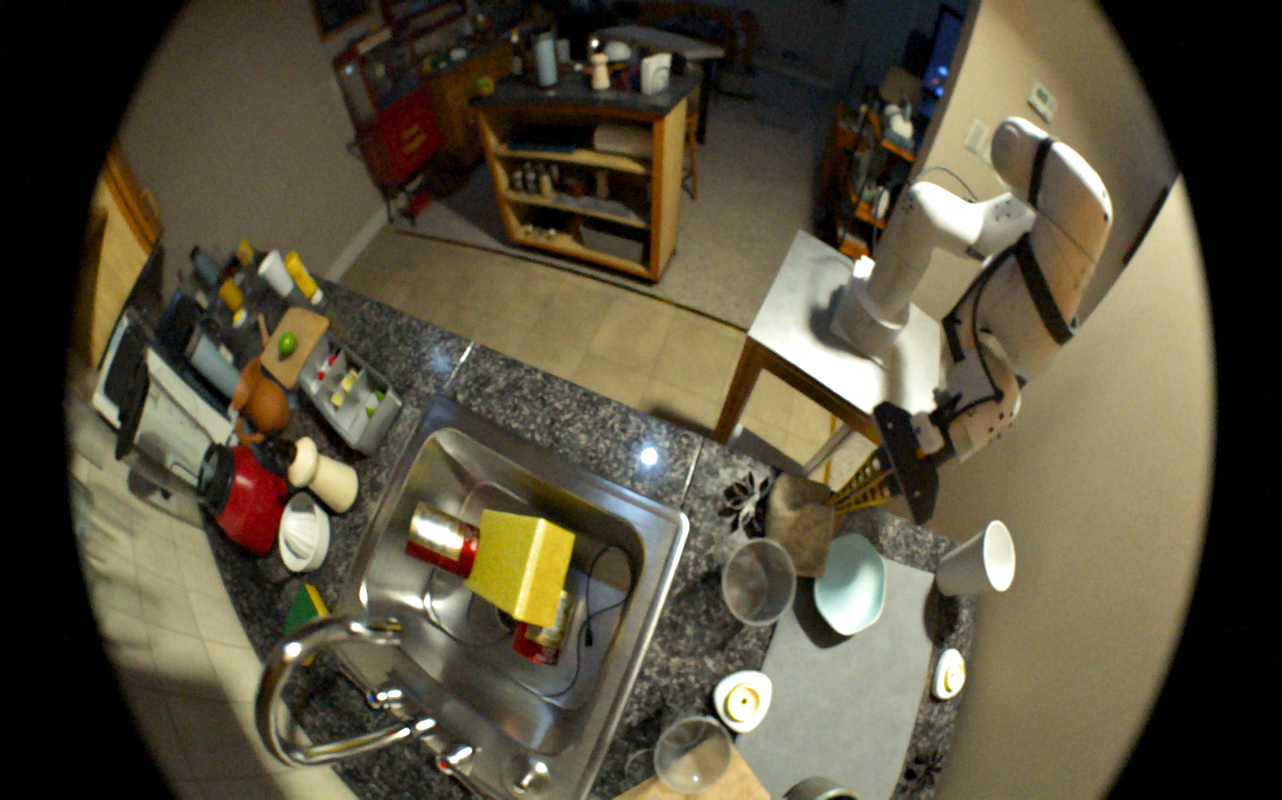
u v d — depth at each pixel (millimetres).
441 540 460
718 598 414
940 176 885
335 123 1471
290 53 824
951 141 760
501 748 321
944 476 612
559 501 526
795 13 3209
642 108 1072
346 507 434
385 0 1184
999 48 381
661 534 449
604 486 475
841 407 533
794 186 2400
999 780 144
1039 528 286
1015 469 381
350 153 1722
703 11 3502
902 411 346
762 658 378
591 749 328
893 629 372
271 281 627
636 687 367
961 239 336
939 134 774
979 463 494
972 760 216
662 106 1041
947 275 1155
